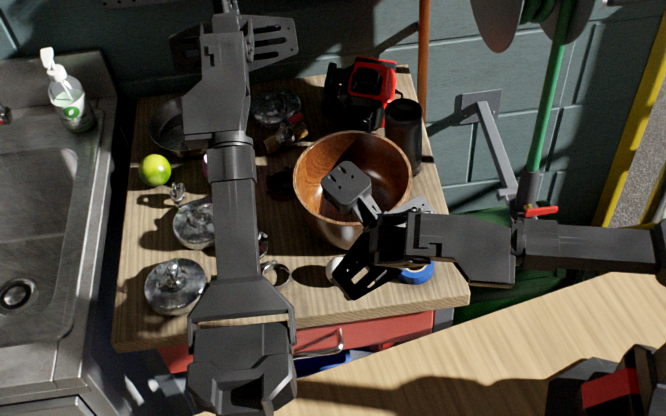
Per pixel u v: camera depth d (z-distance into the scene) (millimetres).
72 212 1190
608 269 688
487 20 1065
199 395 608
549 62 1041
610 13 1392
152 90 1402
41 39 1281
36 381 994
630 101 1590
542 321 1132
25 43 1283
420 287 1077
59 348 1025
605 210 1895
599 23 1410
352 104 1233
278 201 1206
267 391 607
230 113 688
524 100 1547
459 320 1734
